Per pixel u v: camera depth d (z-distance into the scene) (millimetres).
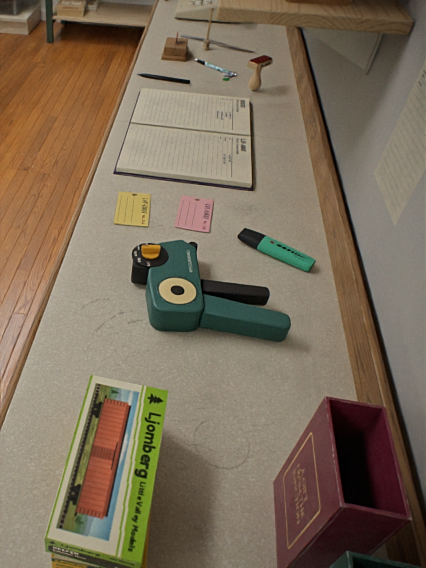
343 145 943
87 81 3486
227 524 534
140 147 1058
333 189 874
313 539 427
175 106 1194
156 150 1050
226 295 735
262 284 791
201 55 1457
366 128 838
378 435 439
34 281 2084
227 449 594
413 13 723
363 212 793
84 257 832
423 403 540
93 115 3130
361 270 765
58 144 2875
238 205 939
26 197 2506
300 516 461
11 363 1789
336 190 870
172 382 660
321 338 715
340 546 425
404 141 684
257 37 1565
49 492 556
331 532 412
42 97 3302
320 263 827
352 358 677
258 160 1052
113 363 681
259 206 937
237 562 508
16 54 3820
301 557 456
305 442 479
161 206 935
